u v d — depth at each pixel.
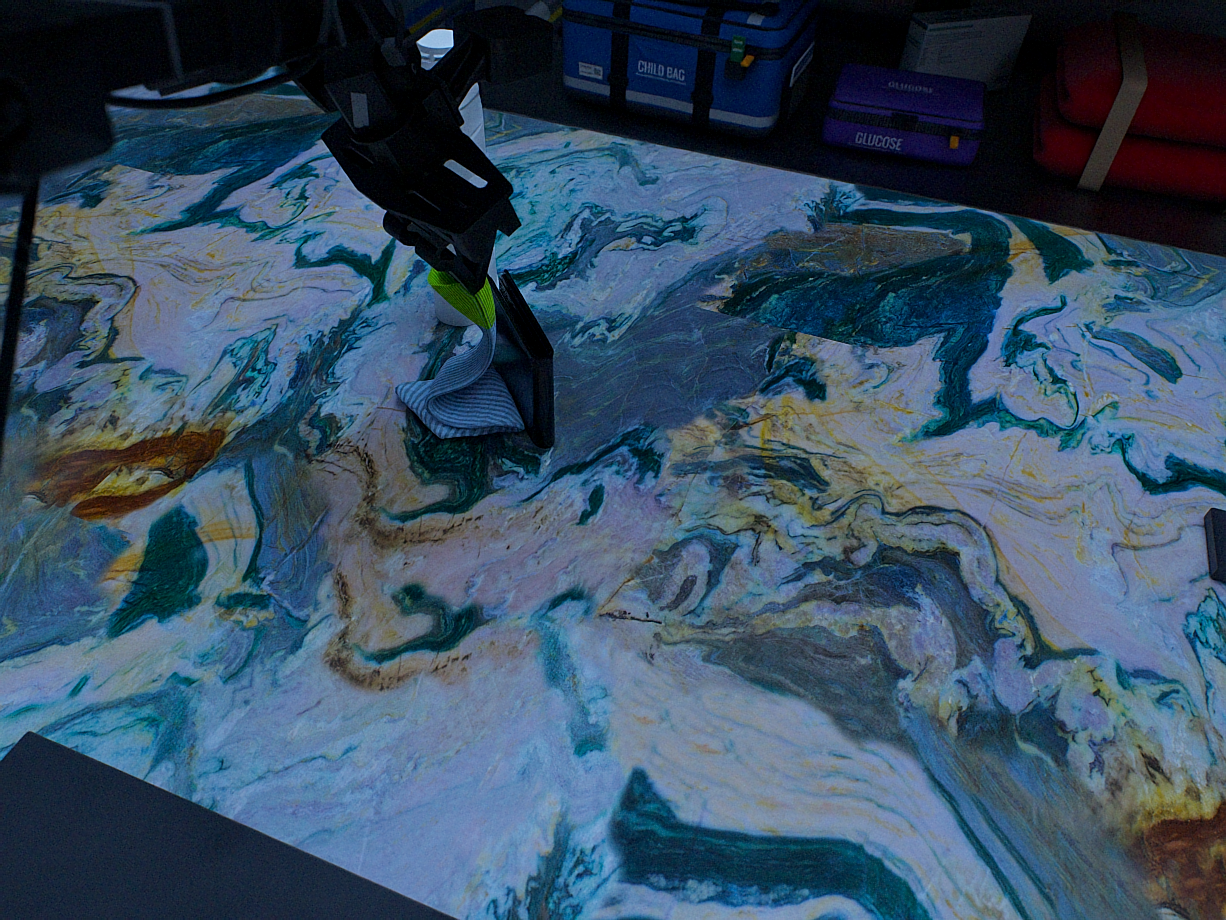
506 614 0.568
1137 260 0.871
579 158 0.988
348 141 0.548
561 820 0.478
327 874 0.422
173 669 0.536
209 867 0.423
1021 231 0.903
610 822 0.478
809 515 0.632
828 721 0.522
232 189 0.923
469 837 0.471
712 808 0.485
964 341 0.776
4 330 0.257
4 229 0.861
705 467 0.663
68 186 0.919
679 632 0.562
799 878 0.460
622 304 0.802
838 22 1.796
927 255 0.869
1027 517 0.636
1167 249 0.886
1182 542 0.624
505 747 0.506
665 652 0.552
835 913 0.449
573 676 0.538
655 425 0.693
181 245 0.850
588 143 1.013
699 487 0.649
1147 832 0.482
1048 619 0.576
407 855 0.464
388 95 0.474
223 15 0.313
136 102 0.338
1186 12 1.615
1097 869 0.468
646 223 0.898
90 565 0.587
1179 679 0.548
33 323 0.762
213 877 0.420
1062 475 0.666
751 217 0.910
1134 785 0.500
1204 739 0.520
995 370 0.749
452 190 0.524
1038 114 1.508
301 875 0.421
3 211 0.883
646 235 0.882
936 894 0.457
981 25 1.542
